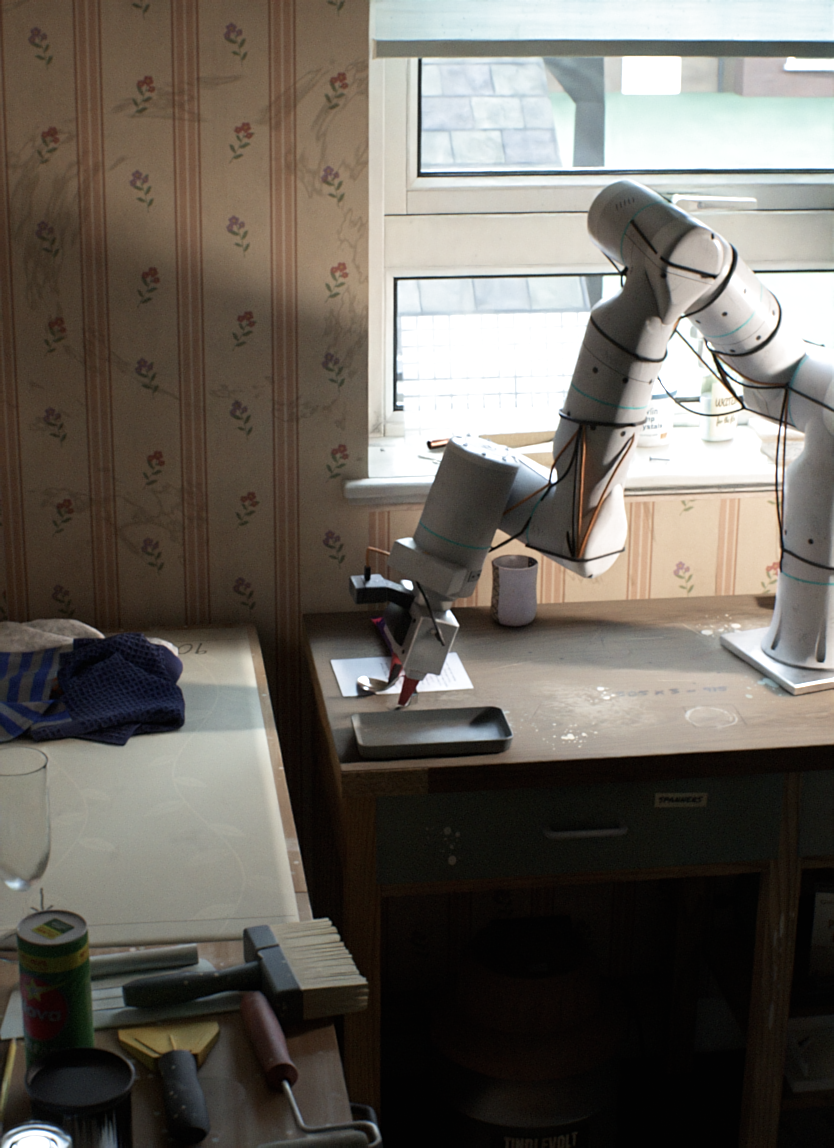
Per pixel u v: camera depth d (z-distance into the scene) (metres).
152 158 3.006
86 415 3.114
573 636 3.173
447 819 2.819
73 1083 1.957
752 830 2.887
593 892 3.483
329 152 3.038
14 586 3.183
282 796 2.678
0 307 3.045
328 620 3.225
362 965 2.877
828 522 2.963
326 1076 2.102
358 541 3.233
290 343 3.120
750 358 2.892
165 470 3.157
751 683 3.015
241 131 3.011
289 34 2.976
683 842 2.879
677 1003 3.489
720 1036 3.594
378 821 2.807
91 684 2.897
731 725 2.882
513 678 3.027
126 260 3.048
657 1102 3.460
